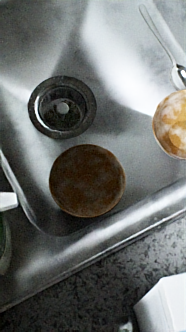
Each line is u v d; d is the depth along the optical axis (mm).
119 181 956
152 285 764
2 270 725
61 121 1059
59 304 755
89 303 756
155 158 1003
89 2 1081
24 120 1017
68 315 752
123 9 1079
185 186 798
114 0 1083
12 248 746
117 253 774
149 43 1062
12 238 774
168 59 1054
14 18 1069
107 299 758
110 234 778
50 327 747
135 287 763
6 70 1041
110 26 1069
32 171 992
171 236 782
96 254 770
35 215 972
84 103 1033
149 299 595
